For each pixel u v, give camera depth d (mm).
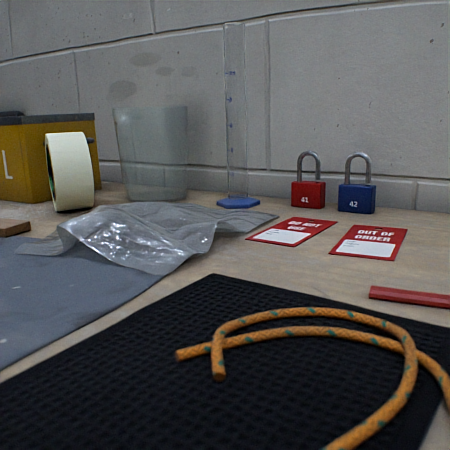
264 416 211
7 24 1025
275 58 678
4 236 534
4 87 1085
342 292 353
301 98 670
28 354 275
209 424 207
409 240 480
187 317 310
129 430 204
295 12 644
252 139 734
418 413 209
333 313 300
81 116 798
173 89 799
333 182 674
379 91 607
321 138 668
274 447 191
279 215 608
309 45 645
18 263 444
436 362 249
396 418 206
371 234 503
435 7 542
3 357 271
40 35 966
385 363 251
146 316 314
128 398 227
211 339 282
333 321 298
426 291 351
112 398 228
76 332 303
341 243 473
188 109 791
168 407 219
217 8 713
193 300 336
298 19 644
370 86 612
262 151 728
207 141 785
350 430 200
